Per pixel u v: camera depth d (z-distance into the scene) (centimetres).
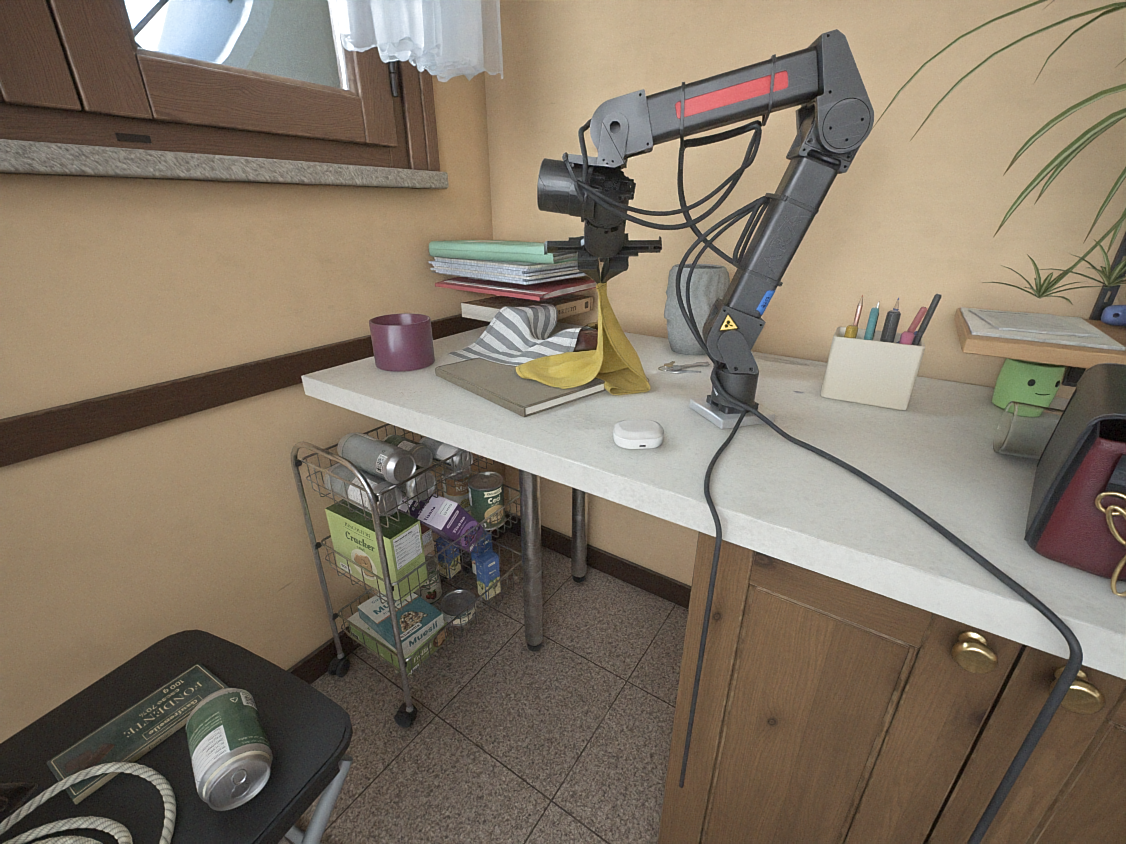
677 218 106.8
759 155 94.5
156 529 84.4
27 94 60.8
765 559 52.8
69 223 67.7
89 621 79.5
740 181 97.8
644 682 118.0
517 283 101.8
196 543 90.2
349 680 118.1
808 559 47.4
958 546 44.8
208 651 70.2
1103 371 48.6
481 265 107.2
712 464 58.1
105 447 76.3
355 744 104.1
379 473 91.4
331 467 97.6
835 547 45.5
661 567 141.2
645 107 57.3
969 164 79.0
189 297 80.9
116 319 74.0
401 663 100.8
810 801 61.0
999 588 40.4
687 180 103.1
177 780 54.5
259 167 80.7
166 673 66.9
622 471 57.7
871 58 81.2
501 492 121.6
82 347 71.6
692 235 106.2
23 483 69.6
